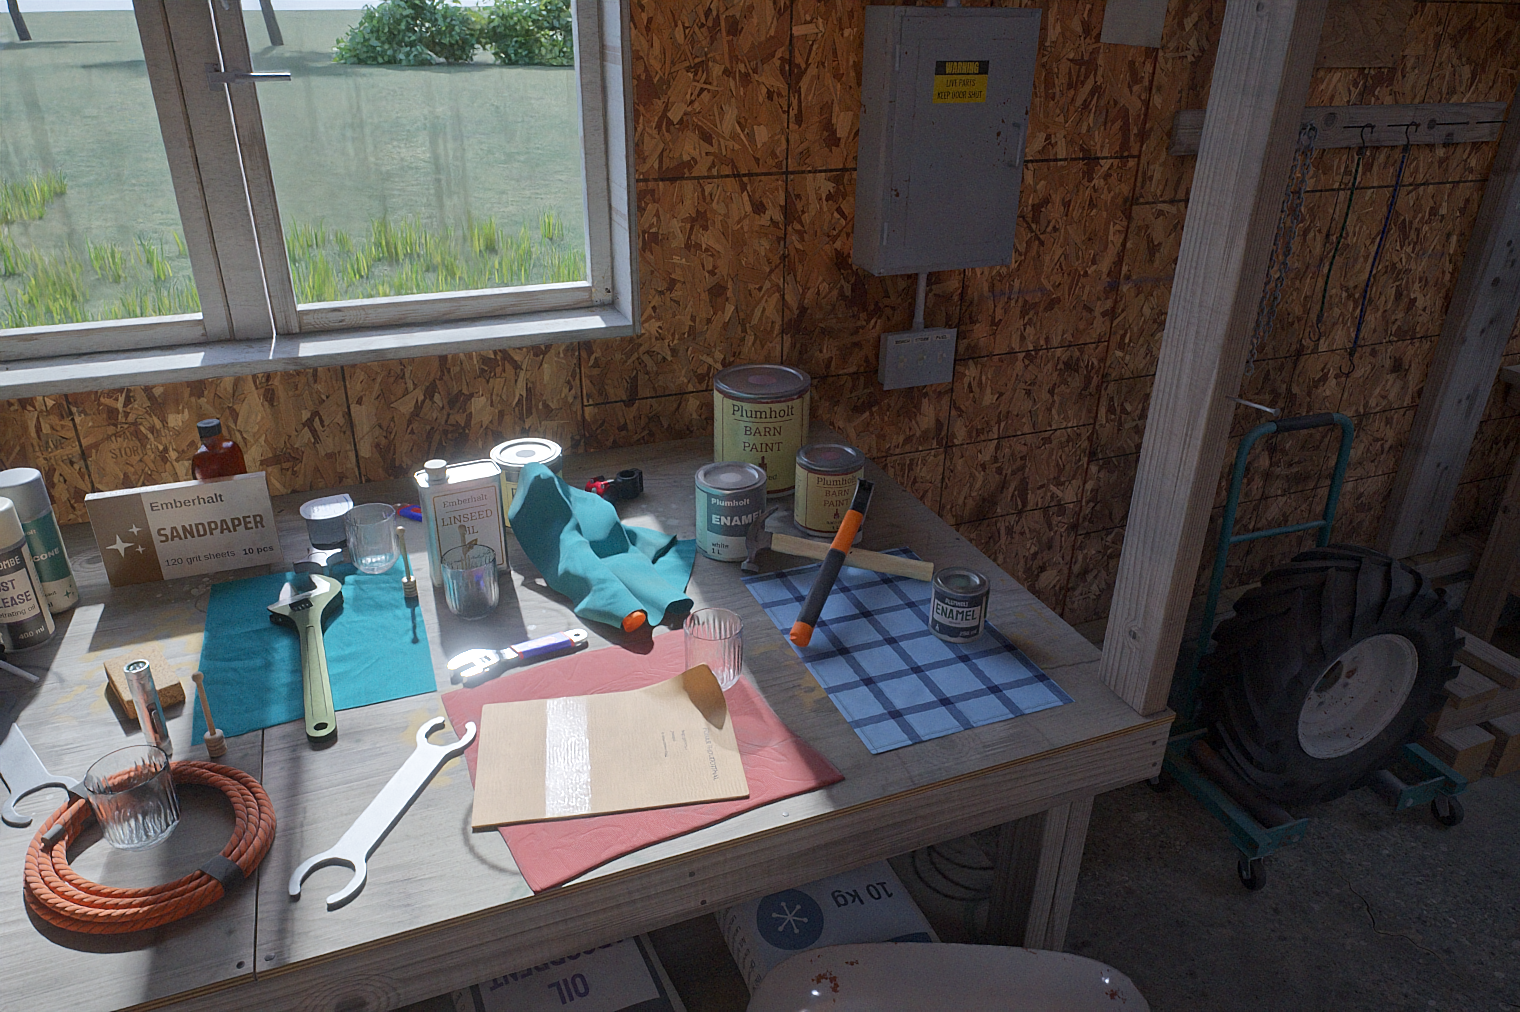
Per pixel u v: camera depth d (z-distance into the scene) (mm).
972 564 1621
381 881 1029
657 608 1464
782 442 1782
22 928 970
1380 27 2276
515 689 1311
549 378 1906
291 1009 967
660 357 1972
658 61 1747
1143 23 2060
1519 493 2971
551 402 1927
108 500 1463
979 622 1416
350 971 974
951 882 1743
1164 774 2577
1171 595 1206
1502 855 2439
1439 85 2428
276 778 1160
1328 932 2230
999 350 2267
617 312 1974
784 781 1166
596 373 1937
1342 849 2449
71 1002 901
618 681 1331
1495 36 2431
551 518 1572
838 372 2135
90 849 1060
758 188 1906
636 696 1297
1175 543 1182
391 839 1080
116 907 969
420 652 1381
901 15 1759
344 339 1798
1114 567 2697
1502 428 3090
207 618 1446
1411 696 2430
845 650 1402
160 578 1535
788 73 1838
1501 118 2520
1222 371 1086
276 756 1193
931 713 1283
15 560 1325
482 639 1414
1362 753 2454
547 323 1902
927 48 1794
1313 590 2270
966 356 2240
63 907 965
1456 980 2124
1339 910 2285
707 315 1973
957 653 1400
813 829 1133
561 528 1555
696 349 1994
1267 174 999
